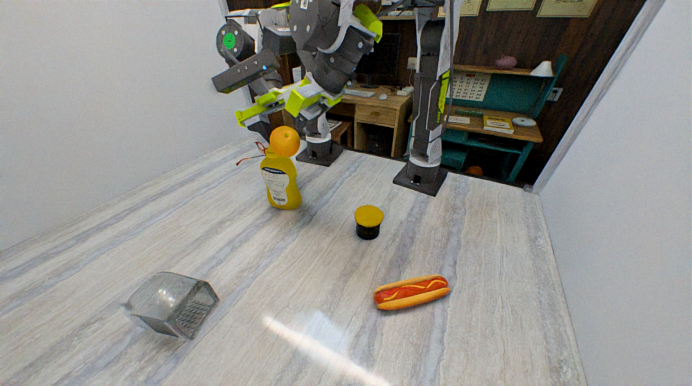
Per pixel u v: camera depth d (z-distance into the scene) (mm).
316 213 633
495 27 1707
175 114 780
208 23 794
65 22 527
